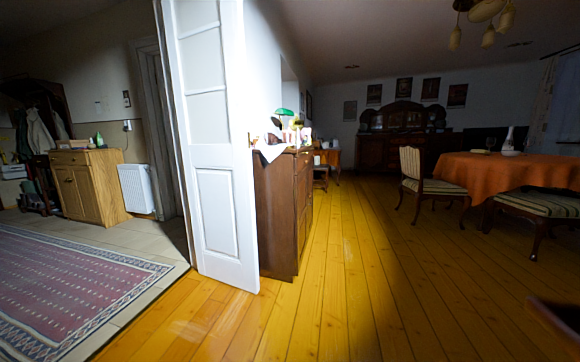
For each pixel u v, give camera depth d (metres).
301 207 1.237
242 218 1.048
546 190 1.933
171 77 1.104
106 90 2.068
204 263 1.264
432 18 2.135
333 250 1.547
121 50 1.887
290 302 1.071
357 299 1.080
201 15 0.920
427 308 1.013
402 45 2.761
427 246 1.570
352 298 1.087
